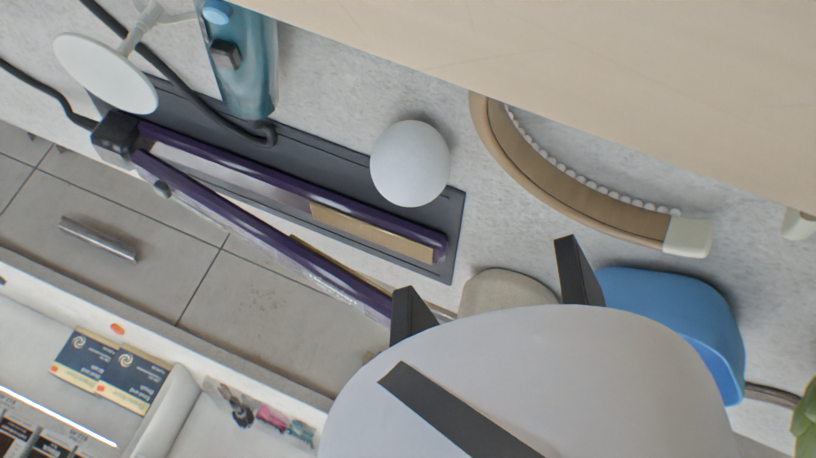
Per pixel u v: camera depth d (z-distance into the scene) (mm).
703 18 101
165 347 1748
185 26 463
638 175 395
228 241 1794
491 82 131
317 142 507
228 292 1737
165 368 1922
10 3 536
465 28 122
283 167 561
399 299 171
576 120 130
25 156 1897
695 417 119
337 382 1644
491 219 499
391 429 128
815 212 123
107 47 387
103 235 1763
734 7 98
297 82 461
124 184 1862
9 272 1807
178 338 1662
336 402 149
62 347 2107
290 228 664
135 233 1803
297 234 668
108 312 1690
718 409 124
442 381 128
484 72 129
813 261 392
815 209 123
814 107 106
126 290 1738
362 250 627
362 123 469
